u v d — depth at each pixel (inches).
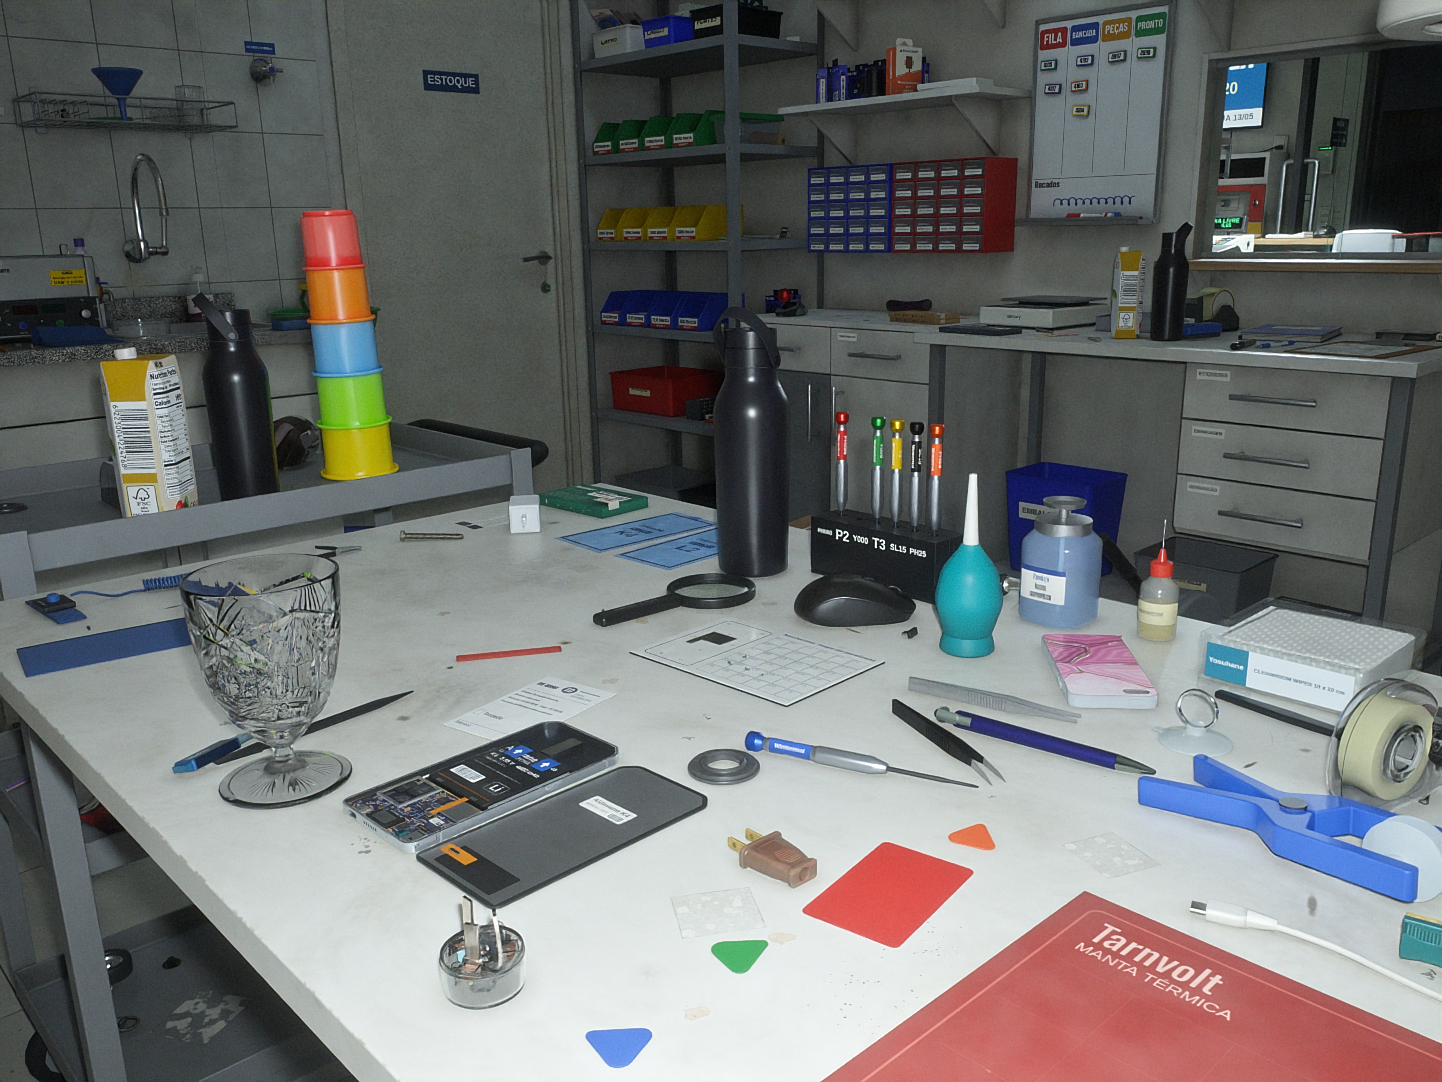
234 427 53.99
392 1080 18.62
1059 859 24.39
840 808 26.70
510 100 152.94
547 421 165.95
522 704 32.81
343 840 25.73
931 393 117.20
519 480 60.60
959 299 136.57
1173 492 121.96
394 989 20.63
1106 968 20.58
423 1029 19.58
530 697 33.29
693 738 30.50
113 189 120.71
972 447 128.45
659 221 152.90
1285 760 28.60
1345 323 106.74
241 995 63.09
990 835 25.39
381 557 48.11
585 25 155.61
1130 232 119.90
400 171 144.48
